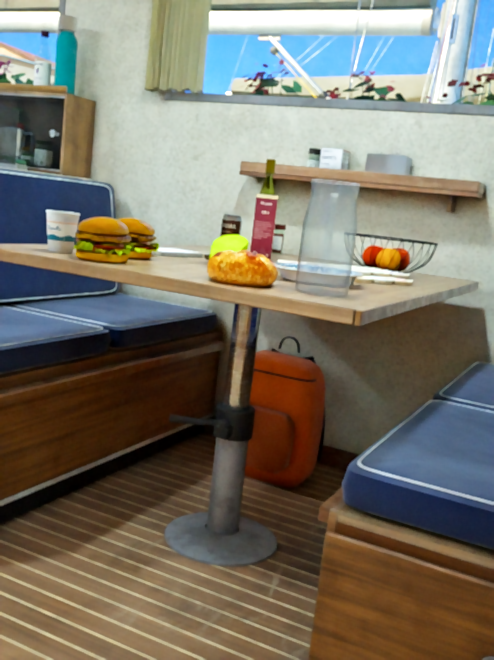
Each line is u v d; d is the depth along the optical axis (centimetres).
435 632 111.2
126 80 280.5
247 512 211.6
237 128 261.8
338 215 248.3
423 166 234.2
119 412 221.0
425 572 111.0
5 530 184.2
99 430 213.4
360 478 117.1
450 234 232.6
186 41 264.2
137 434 232.3
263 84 271.6
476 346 232.4
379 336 246.1
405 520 114.4
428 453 129.6
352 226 246.5
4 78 325.3
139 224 164.8
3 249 153.7
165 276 137.1
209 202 269.8
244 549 185.7
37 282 240.2
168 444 257.3
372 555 114.5
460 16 478.1
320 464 259.3
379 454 125.6
